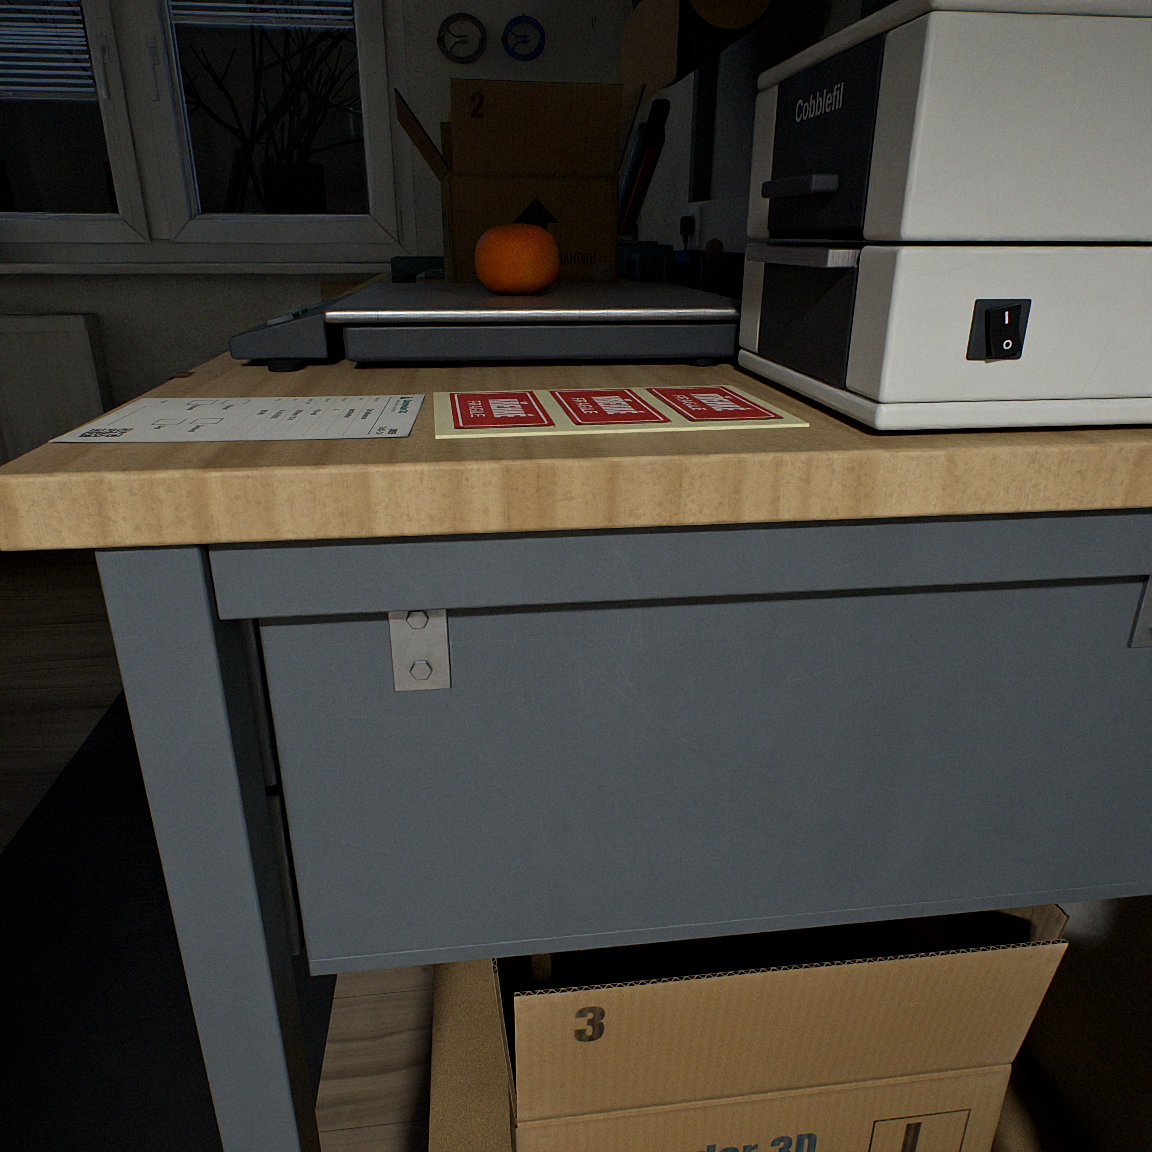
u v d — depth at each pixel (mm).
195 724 369
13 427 2590
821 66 403
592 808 472
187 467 324
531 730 449
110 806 1574
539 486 339
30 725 1842
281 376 531
